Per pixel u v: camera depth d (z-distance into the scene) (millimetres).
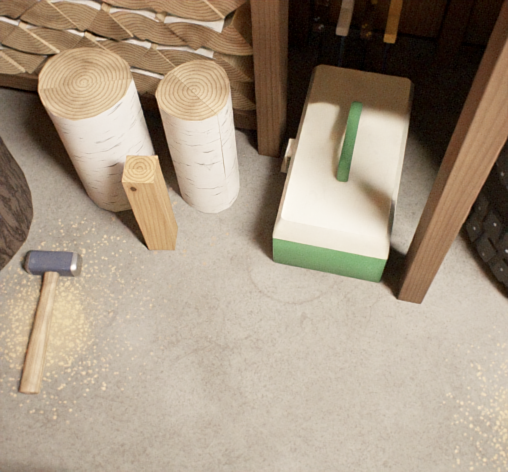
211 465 1125
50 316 1227
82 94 1098
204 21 1136
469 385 1171
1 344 1228
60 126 1106
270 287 1262
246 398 1173
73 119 1078
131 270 1286
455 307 1235
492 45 710
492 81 695
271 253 1293
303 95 1456
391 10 1293
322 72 1285
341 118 1237
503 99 715
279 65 1136
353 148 1158
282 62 1161
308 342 1214
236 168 1281
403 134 1224
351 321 1229
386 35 1273
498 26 695
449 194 897
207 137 1113
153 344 1220
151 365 1203
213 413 1163
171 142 1161
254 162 1385
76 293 1268
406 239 1298
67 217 1341
